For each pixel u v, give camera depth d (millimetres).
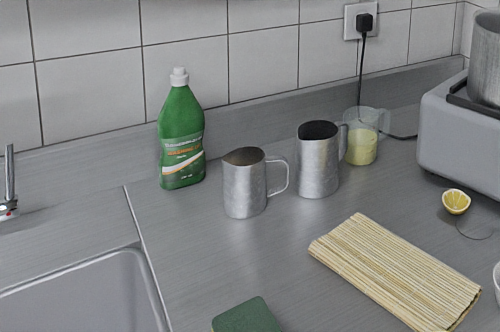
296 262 809
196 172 971
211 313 718
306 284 770
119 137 939
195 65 1009
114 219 881
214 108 1054
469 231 899
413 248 838
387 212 931
